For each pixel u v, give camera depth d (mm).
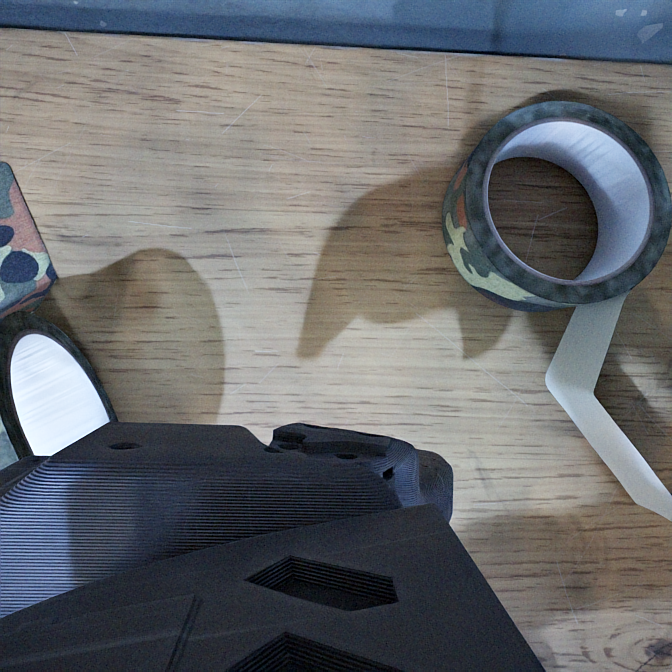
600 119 207
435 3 251
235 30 277
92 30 282
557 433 221
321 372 221
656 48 281
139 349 220
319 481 71
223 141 238
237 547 62
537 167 242
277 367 221
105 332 221
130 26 277
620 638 208
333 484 71
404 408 220
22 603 67
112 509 69
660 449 222
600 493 217
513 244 235
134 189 232
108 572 68
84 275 225
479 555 211
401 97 246
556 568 211
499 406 222
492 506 215
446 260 233
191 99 241
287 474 71
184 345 221
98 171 233
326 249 231
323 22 268
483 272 207
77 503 69
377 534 60
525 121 205
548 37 274
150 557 68
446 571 50
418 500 101
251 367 221
